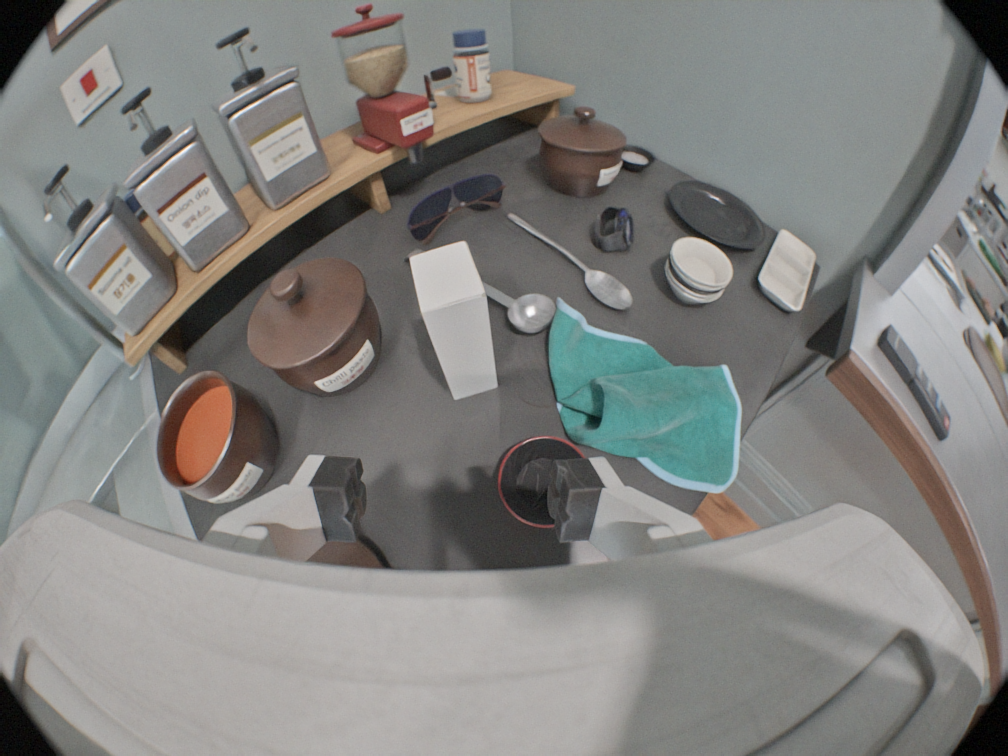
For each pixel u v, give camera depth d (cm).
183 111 26.4
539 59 55.6
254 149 27.9
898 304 30.6
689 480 29.4
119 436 33.3
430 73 32.8
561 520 8.9
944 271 41.1
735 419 31.3
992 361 27.0
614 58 45.5
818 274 41.8
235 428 24.9
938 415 20.9
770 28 22.4
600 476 8.9
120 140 20.7
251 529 5.6
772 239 44.8
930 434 21.8
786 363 62.8
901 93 13.2
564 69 54.2
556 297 39.5
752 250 43.4
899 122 16.7
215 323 41.0
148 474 30.8
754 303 38.8
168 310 30.5
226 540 5.2
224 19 19.7
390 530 28.9
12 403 18.3
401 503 30.0
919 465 22.4
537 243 43.6
